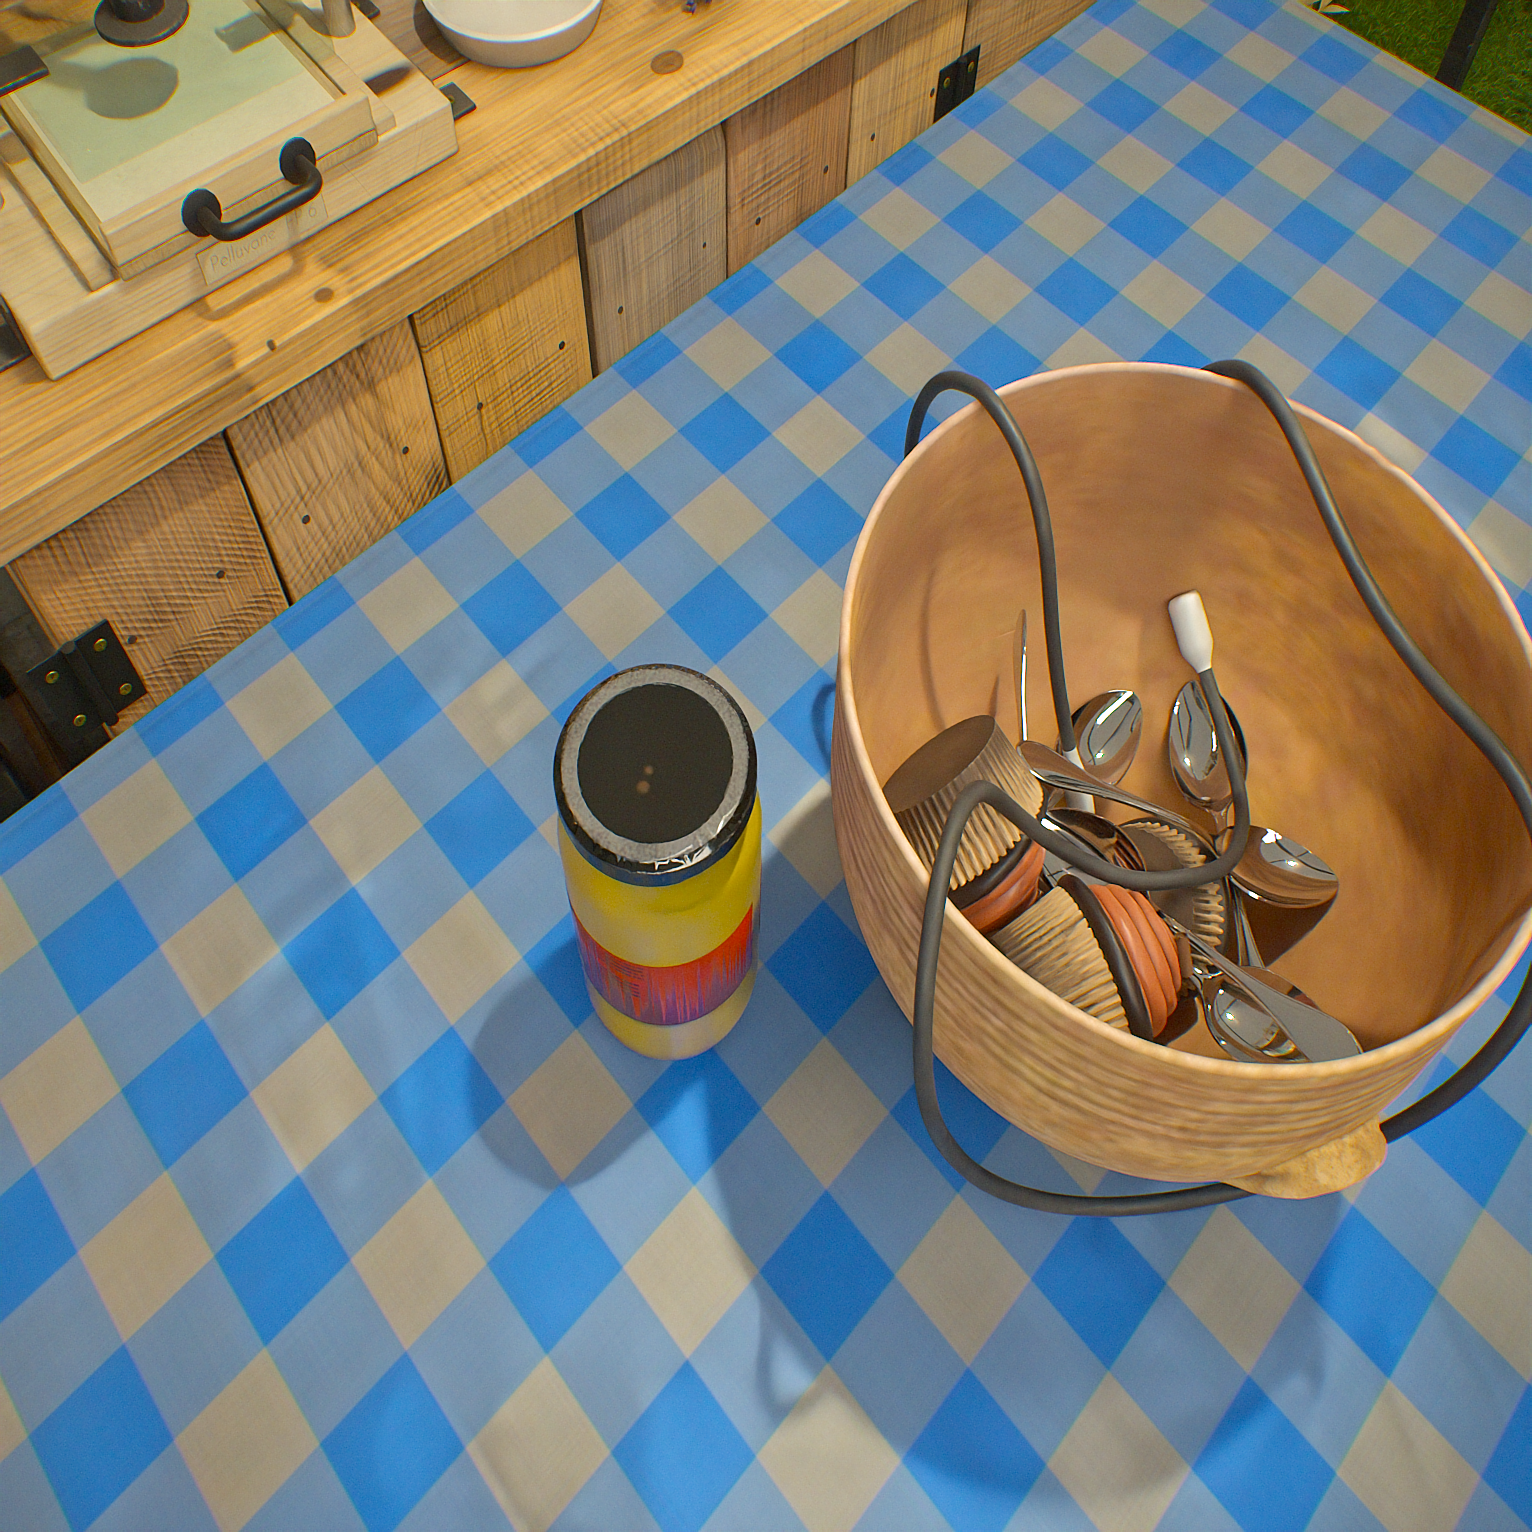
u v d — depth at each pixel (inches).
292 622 24.73
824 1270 18.97
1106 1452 17.83
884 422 27.63
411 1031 20.70
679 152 33.28
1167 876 17.82
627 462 26.94
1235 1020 17.79
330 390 29.38
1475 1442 17.97
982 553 20.23
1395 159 32.53
